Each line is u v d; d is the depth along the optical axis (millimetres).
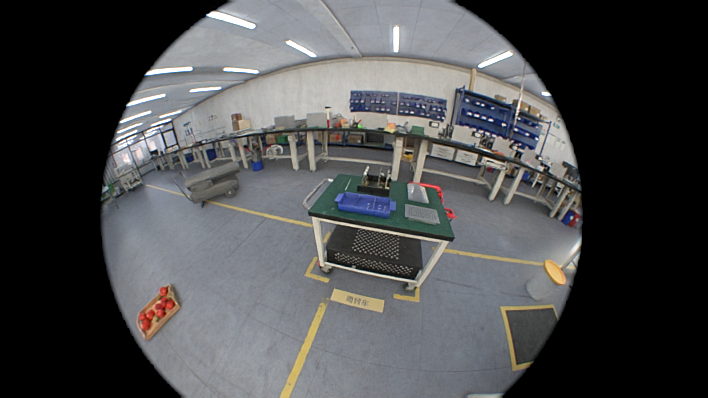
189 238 1393
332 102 4118
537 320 546
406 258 890
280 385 529
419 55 2466
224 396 405
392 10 1059
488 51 1272
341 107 4150
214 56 1698
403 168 2951
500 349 525
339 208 760
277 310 897
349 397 498
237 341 690
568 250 940
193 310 782
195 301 842
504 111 2273
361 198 839
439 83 2922
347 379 578
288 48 2304
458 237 1398
